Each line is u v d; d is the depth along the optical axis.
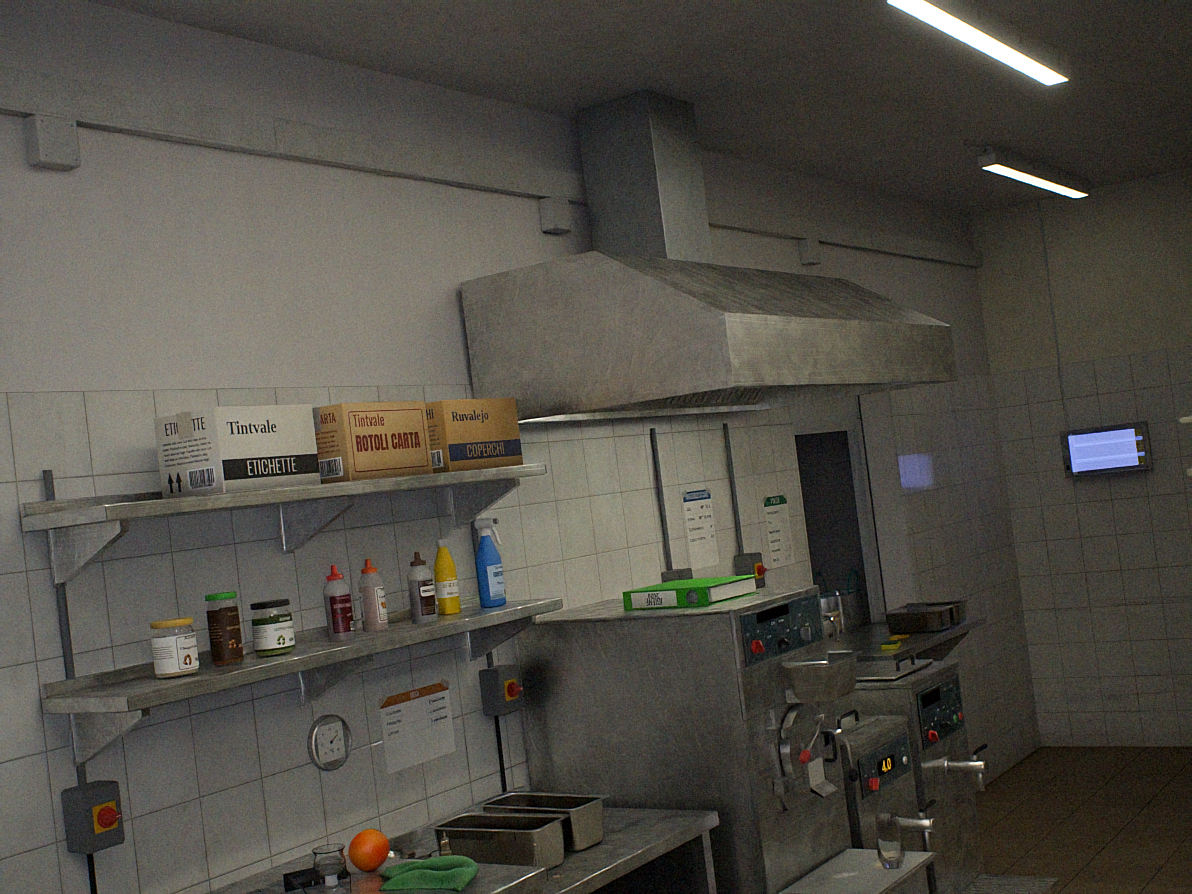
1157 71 5.619
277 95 4.038
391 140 4.350
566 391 4.339
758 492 6.036
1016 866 6.209
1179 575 8.030
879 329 4.897
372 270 4.273
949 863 5.153
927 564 7.428
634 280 4.185
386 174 4.366
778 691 4.271
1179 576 8.031
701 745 4.187
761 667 4.204
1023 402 8.477
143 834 3.383
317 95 4.169
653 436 5.377
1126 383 8.144
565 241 5.113
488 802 4.049
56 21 3.464
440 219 4.559
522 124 4.982
